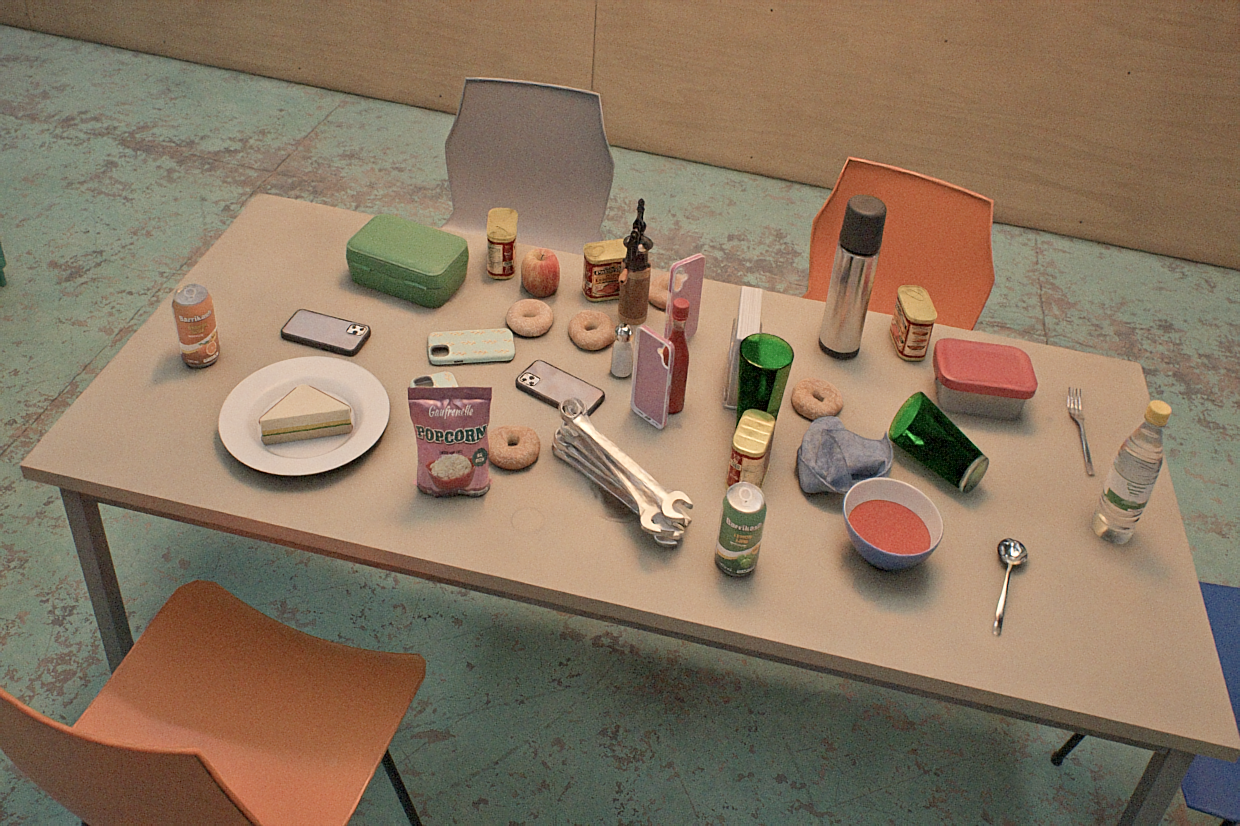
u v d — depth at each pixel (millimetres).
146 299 3304
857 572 1642
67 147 3928
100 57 4474
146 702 1730
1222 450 3144
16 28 4617
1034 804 2262
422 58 4231
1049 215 3942
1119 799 2285
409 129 4211
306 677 1795
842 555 1665
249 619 1871
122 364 1871
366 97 4382
